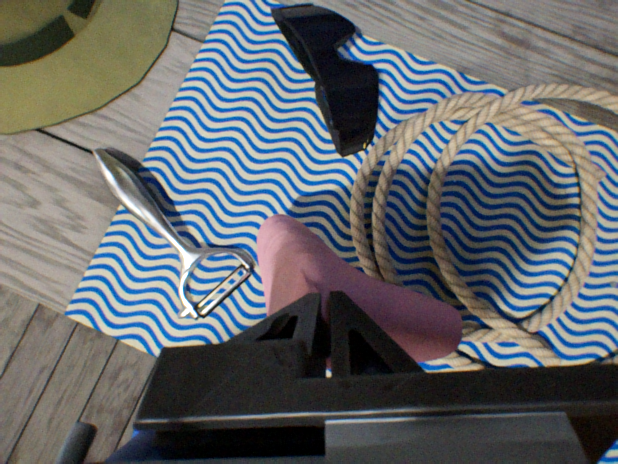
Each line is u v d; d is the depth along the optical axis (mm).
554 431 62
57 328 1205
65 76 332
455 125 345
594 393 63
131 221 335
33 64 325
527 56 356
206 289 325
